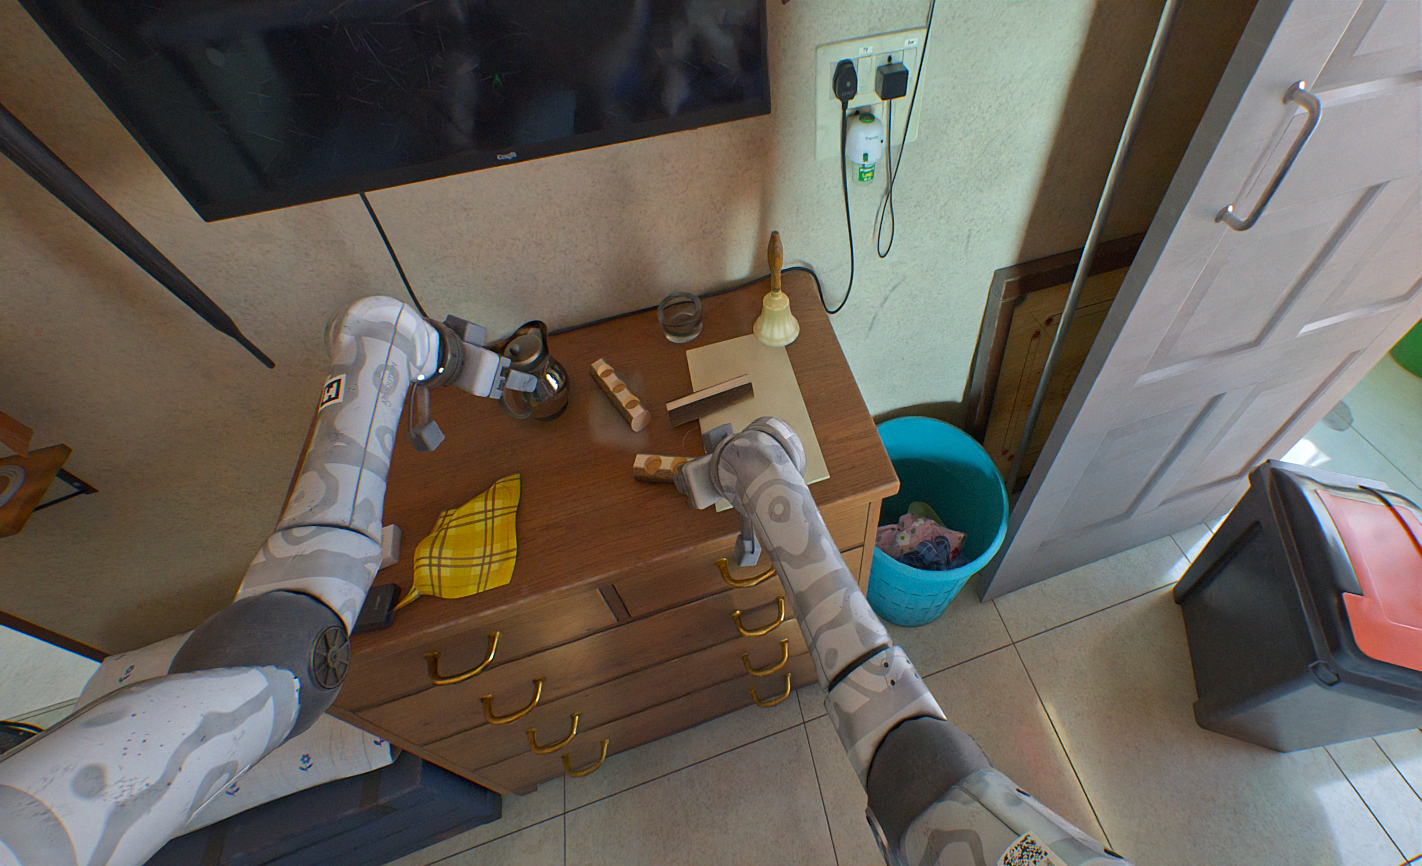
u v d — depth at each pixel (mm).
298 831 936
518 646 782
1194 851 1149
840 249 1027
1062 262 1180
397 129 631
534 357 754
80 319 736
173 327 776
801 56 782
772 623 904
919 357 1305
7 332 721
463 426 828
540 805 1241
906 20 792
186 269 733
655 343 917
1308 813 1179
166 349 793
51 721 1386
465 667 777
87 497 912
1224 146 619
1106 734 1281
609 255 898
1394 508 1040
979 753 360
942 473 1457
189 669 330
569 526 721
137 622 1132
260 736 324
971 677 1364
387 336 522
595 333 937
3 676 1457
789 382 849
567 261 884
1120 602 1460
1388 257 899
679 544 700
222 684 310
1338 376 1157
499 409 845
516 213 811
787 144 862
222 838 932
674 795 1243
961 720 1309
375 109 613
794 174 899
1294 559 1037
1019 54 876
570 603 746
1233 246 757
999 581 1390
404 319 541
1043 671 1366
